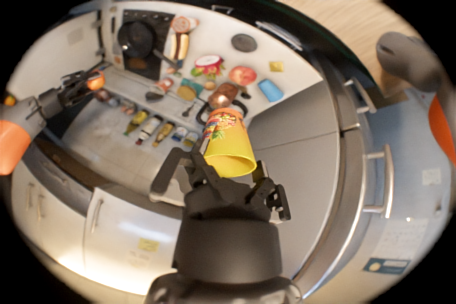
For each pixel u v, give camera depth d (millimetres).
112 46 296
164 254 300
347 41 173
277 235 65
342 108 276
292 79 374
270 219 109
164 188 79
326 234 154
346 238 112
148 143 664
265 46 278
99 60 364
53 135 324
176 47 313
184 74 499
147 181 616
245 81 384
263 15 460
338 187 203
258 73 401
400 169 344
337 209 170
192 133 711
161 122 666
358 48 172
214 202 92
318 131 326
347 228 125
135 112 630
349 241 104
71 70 223
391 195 101
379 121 591
